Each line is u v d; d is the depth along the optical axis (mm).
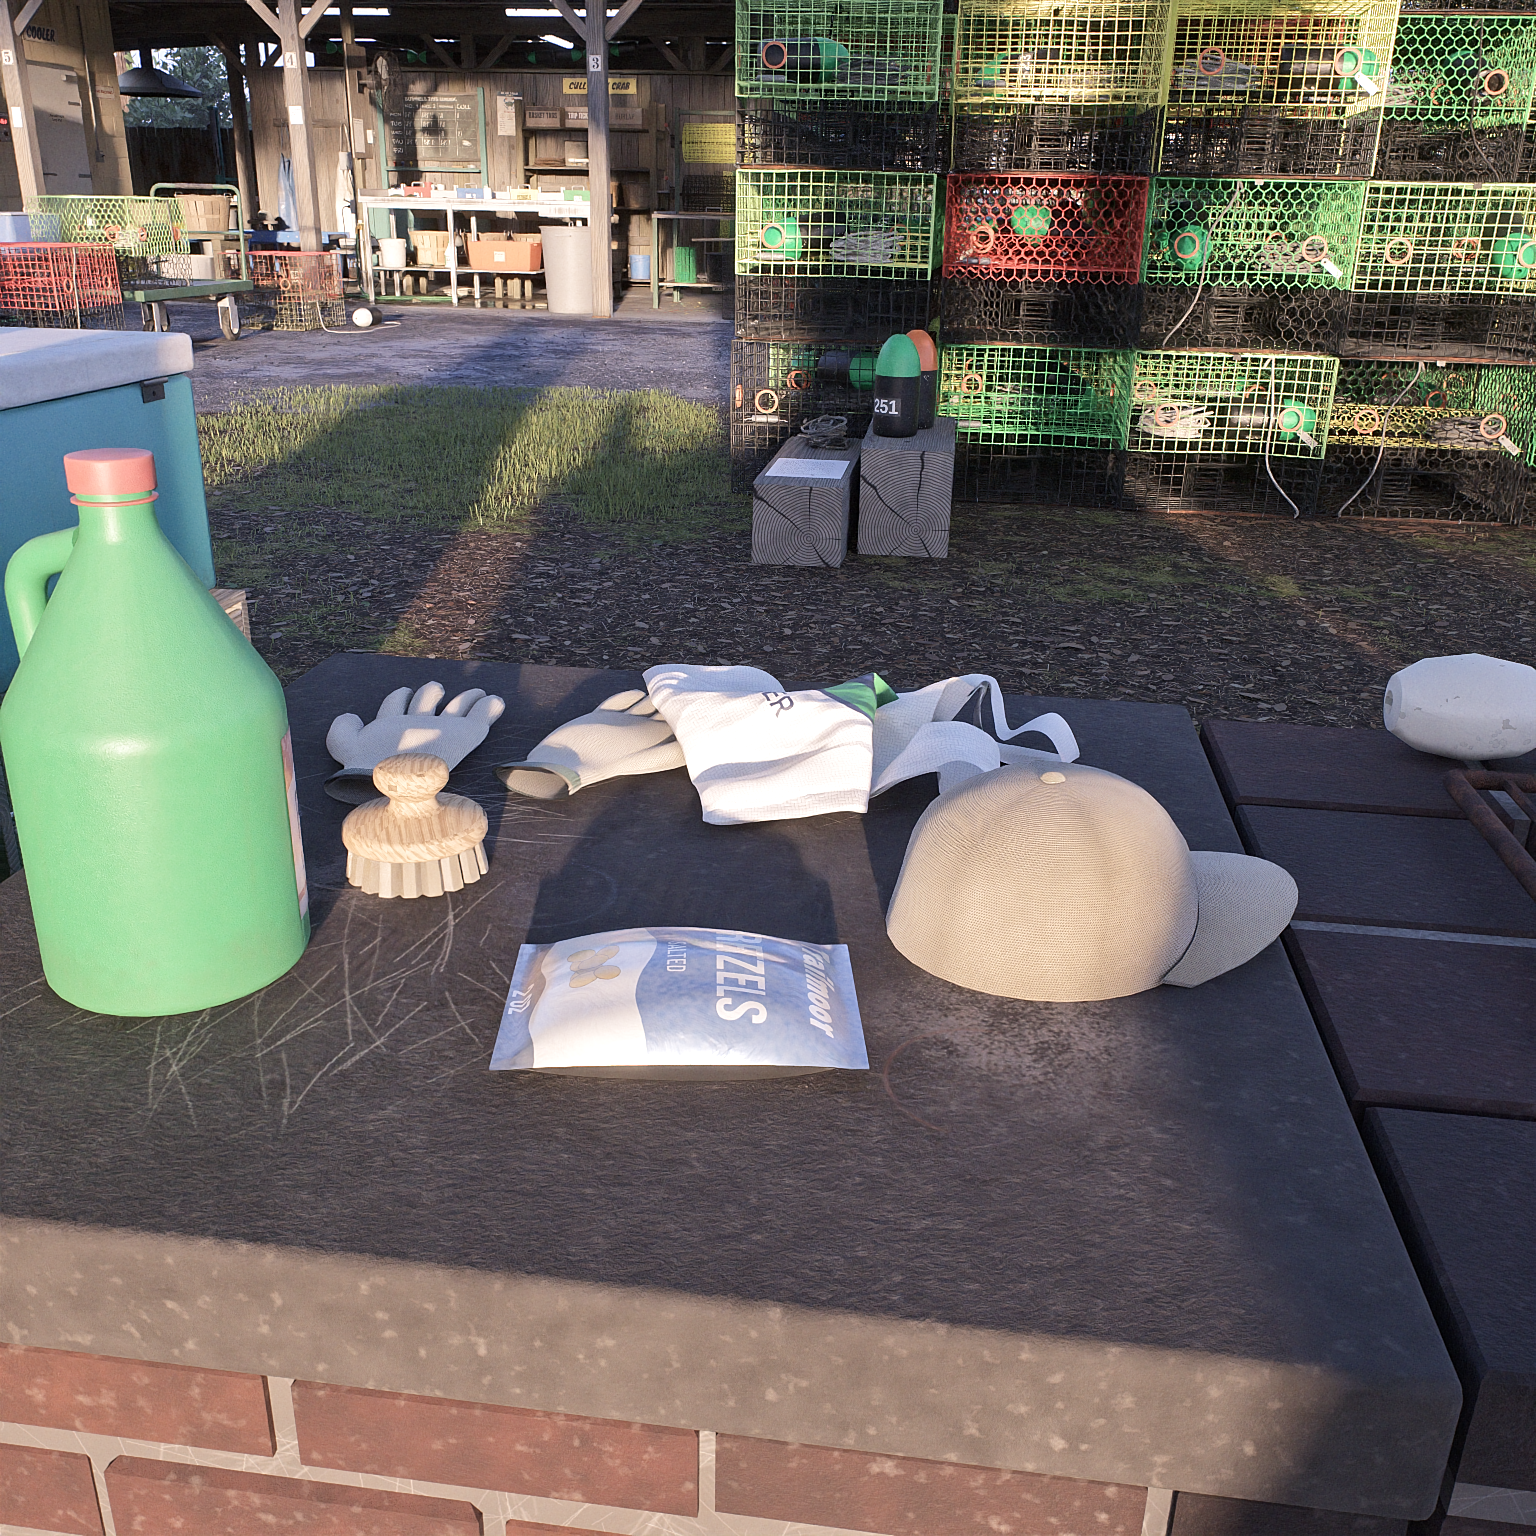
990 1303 589
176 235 8661
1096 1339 572
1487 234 4439
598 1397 610
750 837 1016
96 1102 706
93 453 731
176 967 764
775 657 3132
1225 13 4843
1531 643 3358
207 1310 623
